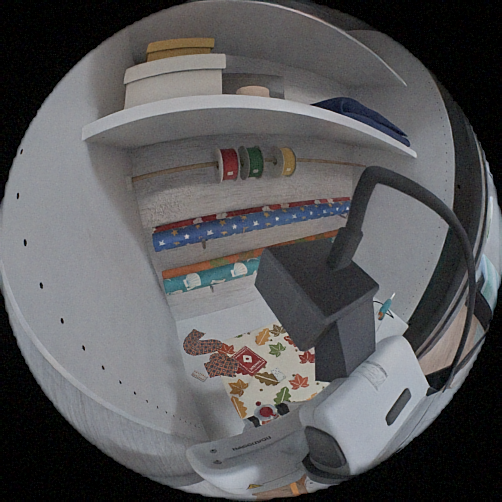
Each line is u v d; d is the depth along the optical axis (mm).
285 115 225
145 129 203
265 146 515
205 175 490
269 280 78
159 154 413
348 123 240
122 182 308
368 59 203
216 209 546
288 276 68
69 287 96
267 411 134
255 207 558
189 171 468
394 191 519
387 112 400
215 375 464
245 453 69
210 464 51
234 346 567
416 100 243
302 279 67
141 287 341
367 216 680
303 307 61
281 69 397
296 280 66
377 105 422
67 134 80
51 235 79
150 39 131
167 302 612
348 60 261
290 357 516
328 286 66
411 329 1093
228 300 713
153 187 445
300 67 400
